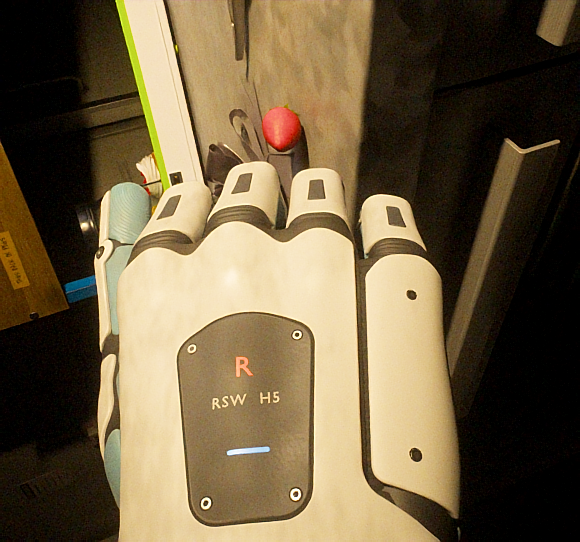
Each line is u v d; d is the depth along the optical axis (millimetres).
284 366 124
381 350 124
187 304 139
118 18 2577
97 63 2304
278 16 333
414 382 120
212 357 127
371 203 176
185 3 531
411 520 106
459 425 1113
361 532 103
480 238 383
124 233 187
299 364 123
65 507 2709
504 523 1955
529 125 361
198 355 129
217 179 451
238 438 115
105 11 2636
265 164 198
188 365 128
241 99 450
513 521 1897
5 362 1768
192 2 506
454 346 455
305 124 341
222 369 125
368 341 126
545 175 347
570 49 333
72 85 2191
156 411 123
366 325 130
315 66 305
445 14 256
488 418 1134
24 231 965
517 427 1168
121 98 2115
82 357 2119
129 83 2191
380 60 258
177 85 618
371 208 173
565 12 274
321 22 284
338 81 284
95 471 2620
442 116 327
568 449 857
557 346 1191
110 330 165
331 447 113
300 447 113
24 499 2540
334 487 108
